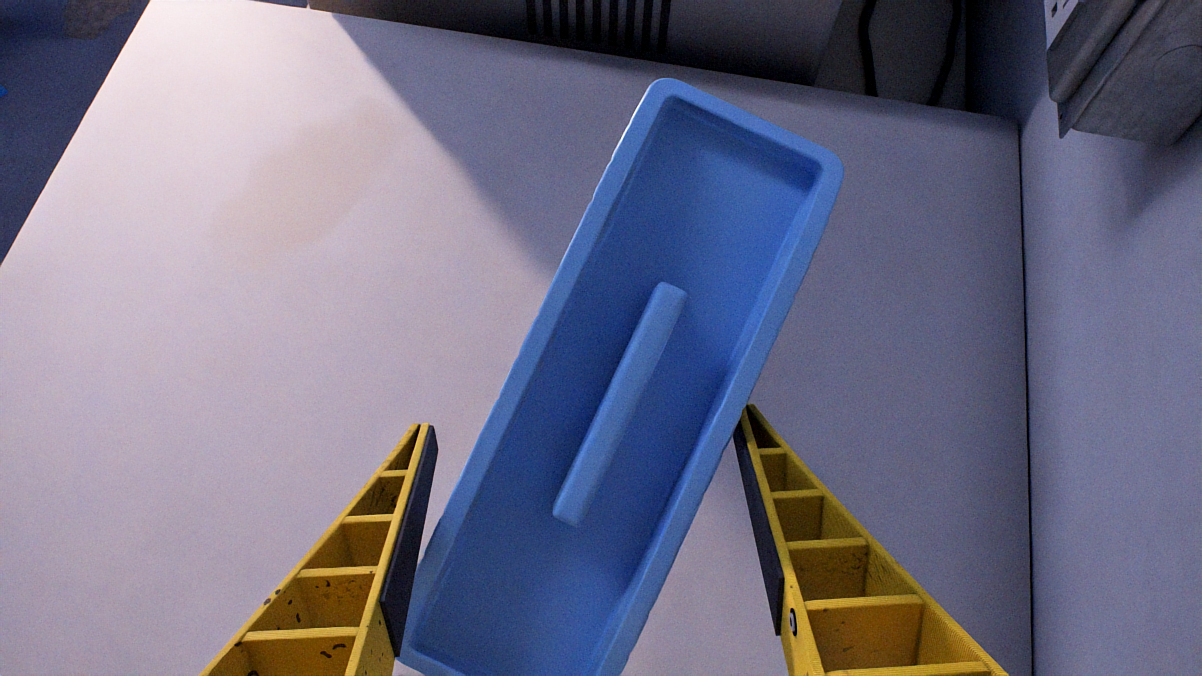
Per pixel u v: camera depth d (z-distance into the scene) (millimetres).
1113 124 391
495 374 506
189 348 509
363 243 542
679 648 443
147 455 480
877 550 160
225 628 442
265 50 609
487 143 578
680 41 629
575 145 578
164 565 455
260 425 489
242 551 459
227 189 557
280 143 574
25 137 1556
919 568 463
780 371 511
